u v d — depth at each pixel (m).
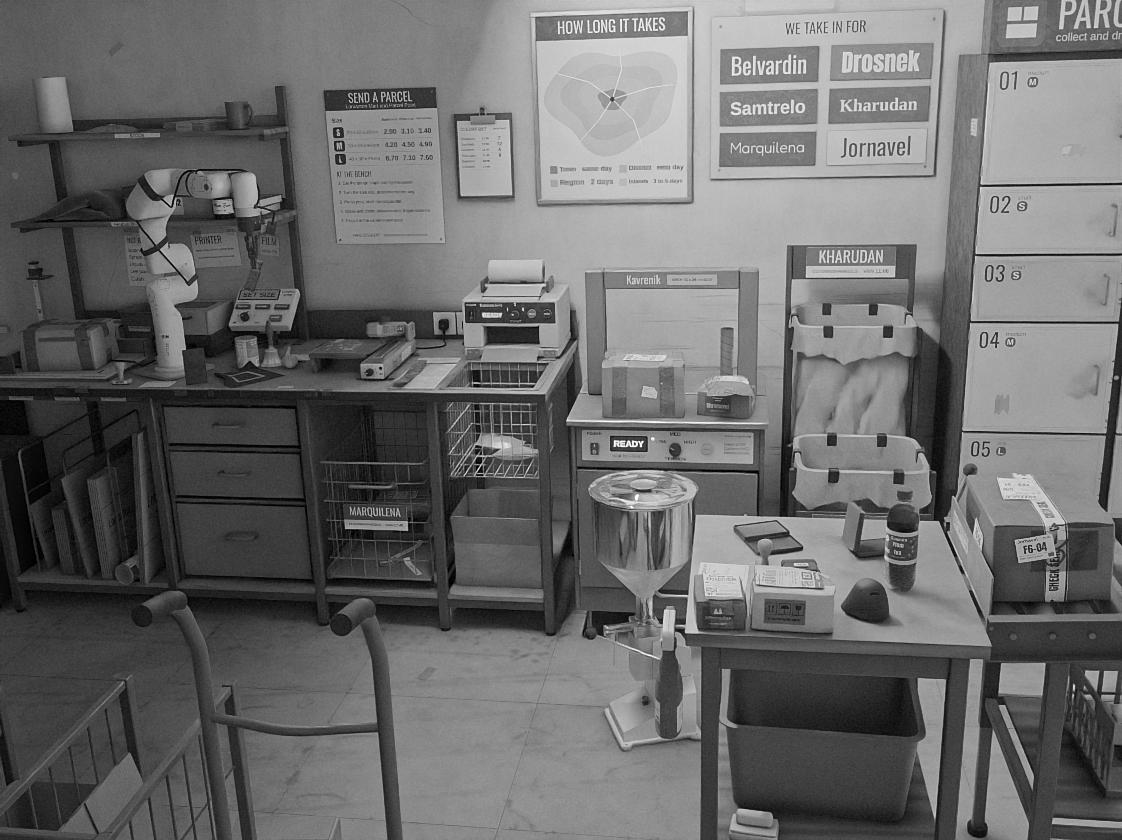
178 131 4.030
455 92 4.132
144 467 3.945
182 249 3.943
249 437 3.878
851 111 3.935
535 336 4.091
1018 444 3.686
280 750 3.284
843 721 2.685
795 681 2.687
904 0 3.823
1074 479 2.392
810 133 3.976
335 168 4.274
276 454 3.881
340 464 4.030
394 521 3.860
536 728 3.352
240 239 4.416
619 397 3.583
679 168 4.084
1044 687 2.187
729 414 3.575
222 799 1.853
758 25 3.902
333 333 4.431
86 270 4.550
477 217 4.253
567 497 4.527
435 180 4.231
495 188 4.185
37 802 2.228
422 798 3.048
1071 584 2.210
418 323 4.368
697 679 3.589
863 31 3.859
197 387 3.809
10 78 4.365
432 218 4.275
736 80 3.961
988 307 3.576
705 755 2.298
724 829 2.439
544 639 3.869
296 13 4.134
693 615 2.270
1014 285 3.544
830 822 2.450
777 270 4.146
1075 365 3.586
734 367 4.274
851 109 3.933
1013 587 2.232
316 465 3.978
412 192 4.257
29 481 4.356
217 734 1.825
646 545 3.026
